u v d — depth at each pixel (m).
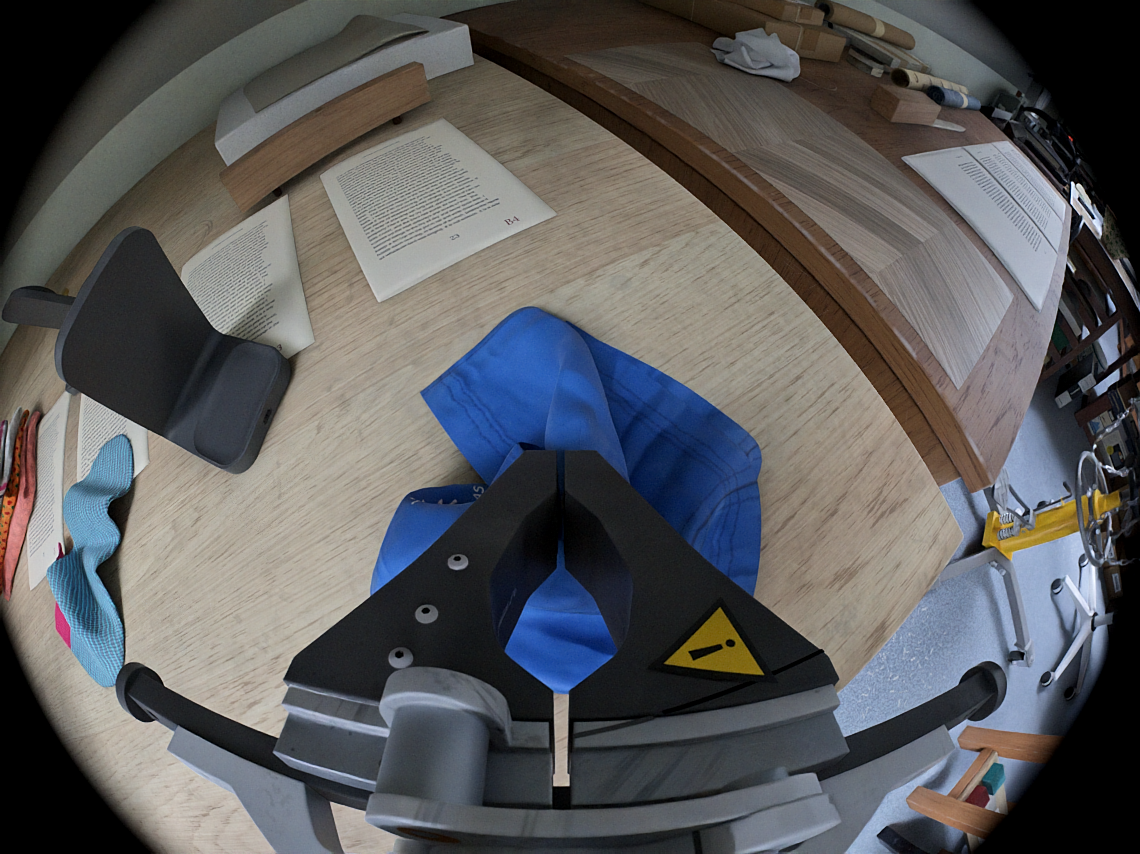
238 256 0.238
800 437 0.179
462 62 0.333
